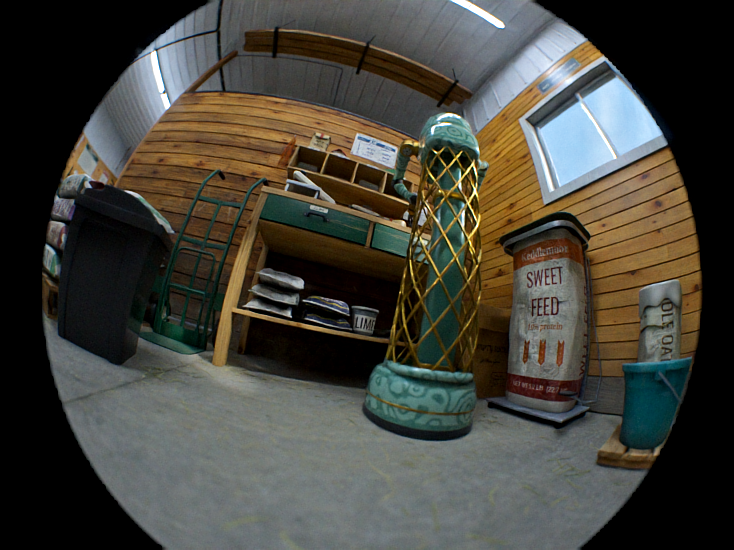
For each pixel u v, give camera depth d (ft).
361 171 4.932
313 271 4.813
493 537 0.479
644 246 1.670
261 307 3.136
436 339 2.102
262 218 3.060
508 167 5.221
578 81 2.178
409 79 6.139
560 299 2.405
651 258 1.531
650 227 1.503
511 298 4.638
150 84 4.534
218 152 4.393
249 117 4.779
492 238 5.635
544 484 0.809
